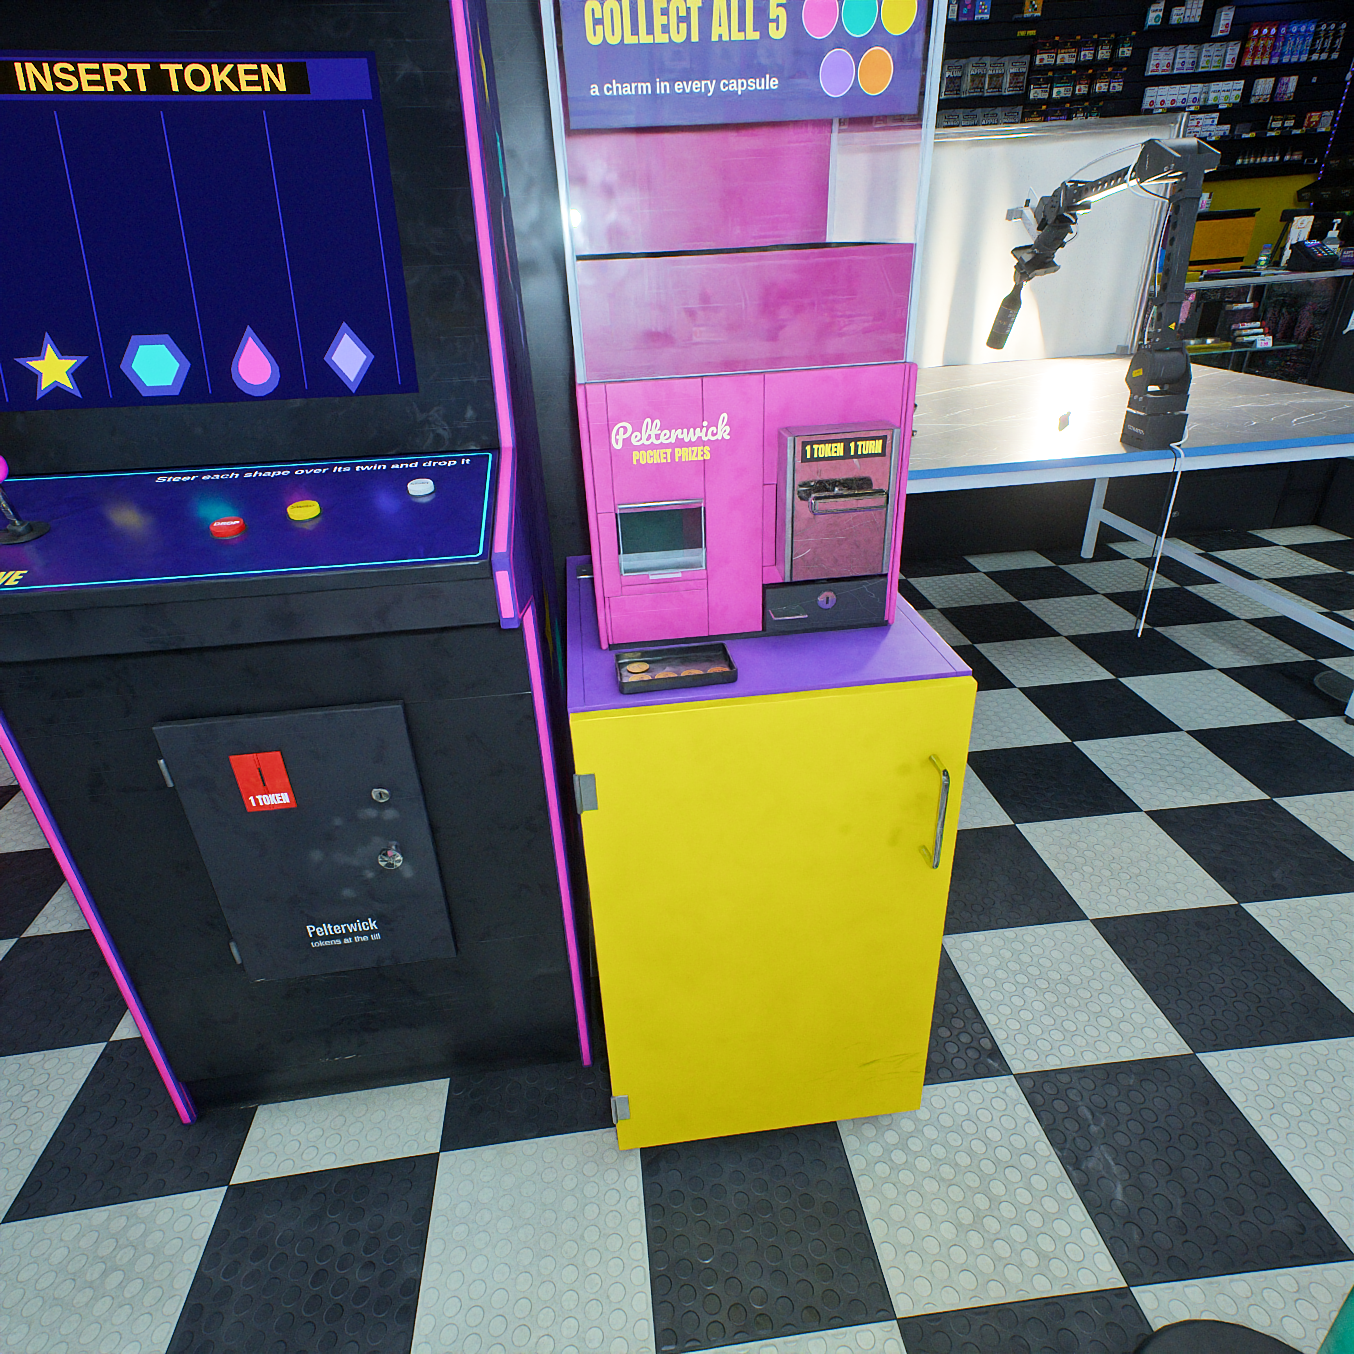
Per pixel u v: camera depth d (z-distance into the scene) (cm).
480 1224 119.4
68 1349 109.6
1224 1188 120.2
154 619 78.0
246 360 93.3
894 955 108.2
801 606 98.8
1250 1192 119.7
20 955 169.7
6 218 89.6
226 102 90.0
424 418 95.8
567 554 164.6
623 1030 108.8
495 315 94.7
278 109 90.5
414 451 96.1
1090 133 268.4
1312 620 230.3
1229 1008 146.2
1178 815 192.2
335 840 112.5
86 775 105.8
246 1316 111.3
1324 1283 110.1
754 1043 112.8
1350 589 297.9
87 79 88.5
